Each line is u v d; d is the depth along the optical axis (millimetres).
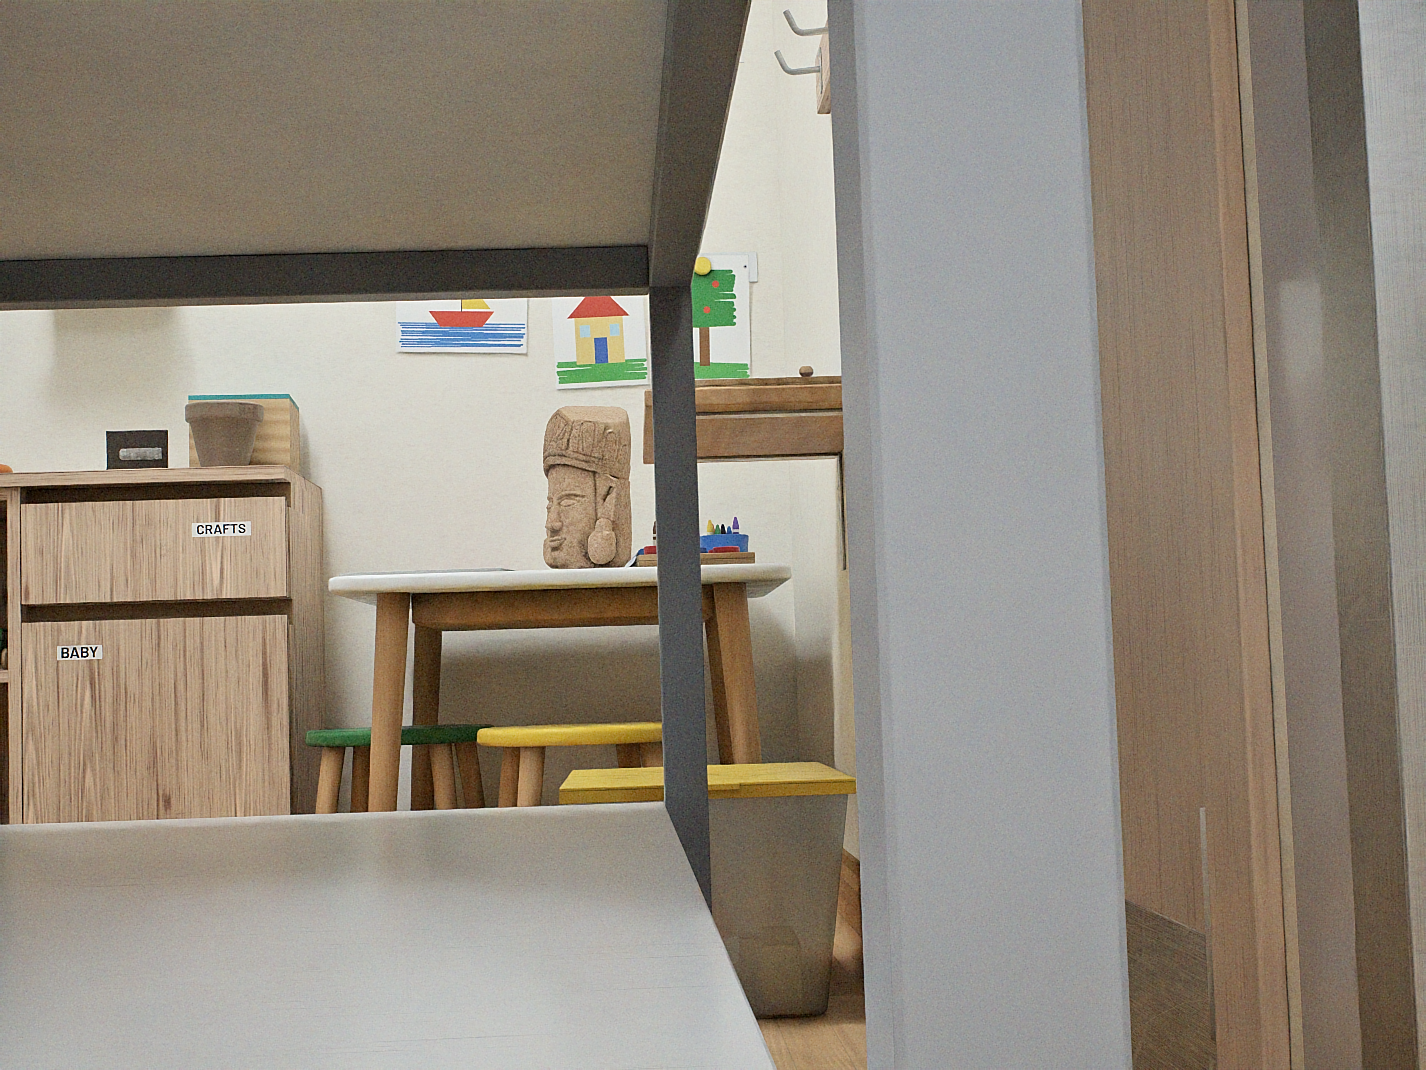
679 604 1649
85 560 2779
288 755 2769
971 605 298
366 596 2619
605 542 2729
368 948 780
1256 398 794
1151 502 960
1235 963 805
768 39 3199
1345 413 688
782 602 3131
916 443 299
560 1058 537
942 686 297
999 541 299
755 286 3167
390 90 1214
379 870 1118
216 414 2813
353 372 3134
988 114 304
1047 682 298
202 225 1546
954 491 299
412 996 655
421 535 3118
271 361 3130
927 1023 293
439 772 2681
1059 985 294
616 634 3118
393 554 3115
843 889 2462
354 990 672
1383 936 666
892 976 294
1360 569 678
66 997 675
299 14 1072
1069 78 305
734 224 3174
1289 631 763
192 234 1575
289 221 1543
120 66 1150
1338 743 713
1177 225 858
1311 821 744
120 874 1144
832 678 2552
